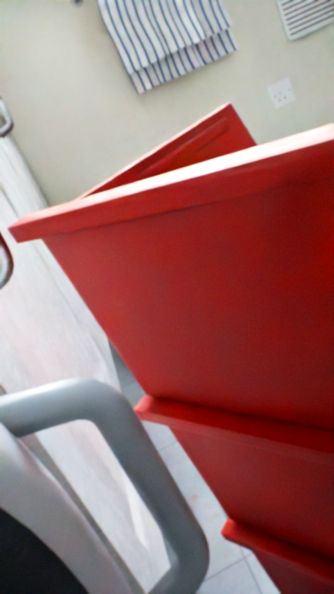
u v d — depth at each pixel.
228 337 0.294
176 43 1.478
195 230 0.250
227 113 0.505
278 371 0.287
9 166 0.991
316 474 0.338
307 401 0.289
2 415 0.189
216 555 0.682
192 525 0.238
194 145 0.460
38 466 0.196
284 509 0.405
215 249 0.250
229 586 0.634
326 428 0.296
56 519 0.192
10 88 1.479
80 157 1.591
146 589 0.384
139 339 0.359
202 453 0.427
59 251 0.343
